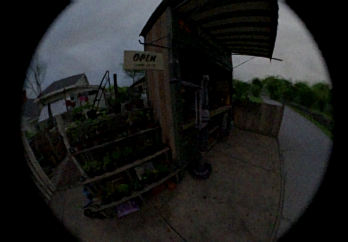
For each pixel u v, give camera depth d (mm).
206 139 1044
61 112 1972
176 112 854
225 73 1898
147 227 468
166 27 624
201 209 682
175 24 593
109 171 662
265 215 307
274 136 1706
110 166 650
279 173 713
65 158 1113
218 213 586
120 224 420
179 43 718
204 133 1017
